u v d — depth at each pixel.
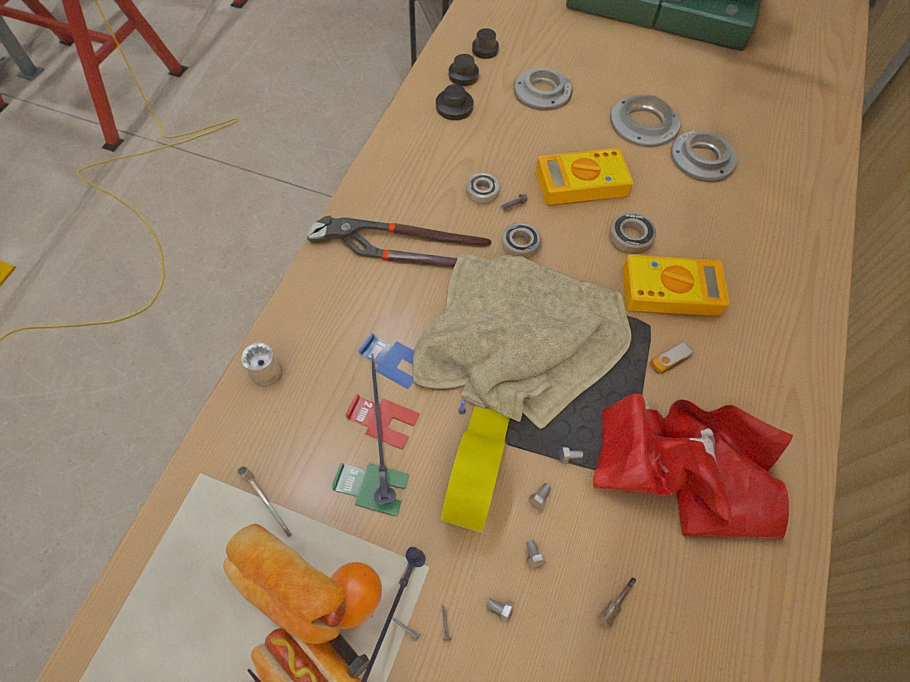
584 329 0.724
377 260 0.825
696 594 0.631
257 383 0.732
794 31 1.077
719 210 0.877
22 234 1.923
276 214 1.976
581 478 0.687
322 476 0.684
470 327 0.719
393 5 2.508
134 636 0.603
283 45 2.377
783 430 0.718
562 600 0.626
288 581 0.546
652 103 0.961
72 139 2.121
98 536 1.490
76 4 1.781
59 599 1.421
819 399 0.738
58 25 1.991
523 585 0.633
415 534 0.655
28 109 2.189
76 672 0.587
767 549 0.653
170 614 0.613
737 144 0.941
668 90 0.996
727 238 0.853
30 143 2.110
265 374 0.710
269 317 0.780
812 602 0.629
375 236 0.844
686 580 0.637
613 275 0.820
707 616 0.621
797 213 0.877
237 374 0.741
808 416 0.727
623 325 0.769
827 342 0.776
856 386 1.023
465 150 0.924
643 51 1.042
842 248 0.848
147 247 1.906
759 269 0.829
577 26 1.072
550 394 0.727
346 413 0.710
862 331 1.065
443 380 0.735
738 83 1.008
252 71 2.302
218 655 0.597
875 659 0.754
